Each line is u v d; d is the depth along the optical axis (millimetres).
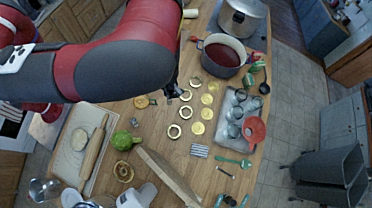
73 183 558
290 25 2677
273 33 2433
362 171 803
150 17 140
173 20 168
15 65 101
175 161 664
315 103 1992
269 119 1791
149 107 738
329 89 2170
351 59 1826
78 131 622
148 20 138
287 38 2458
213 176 656
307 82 2120
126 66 125
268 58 946
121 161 615
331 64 2109
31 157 1266
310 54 2421
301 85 2072
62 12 1174
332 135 1482
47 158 1312
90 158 568
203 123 738
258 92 836
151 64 133
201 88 803
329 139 1523
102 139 626
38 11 968
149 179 623
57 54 112
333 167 860
